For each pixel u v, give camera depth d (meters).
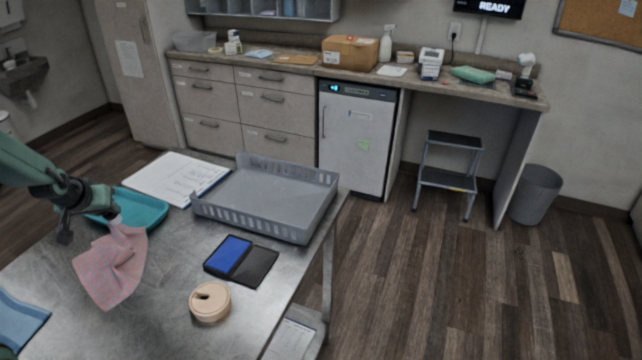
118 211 0.730
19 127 2.754
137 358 0.566
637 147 1.897
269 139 2.411
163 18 2.235
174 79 2.442
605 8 1.586
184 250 0.790
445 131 2.376
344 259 1.926
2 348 0.324
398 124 1.988
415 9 2.014
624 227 2.139
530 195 2.043
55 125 3.099
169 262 0.758
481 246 2.017
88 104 3.401
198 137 2.686
